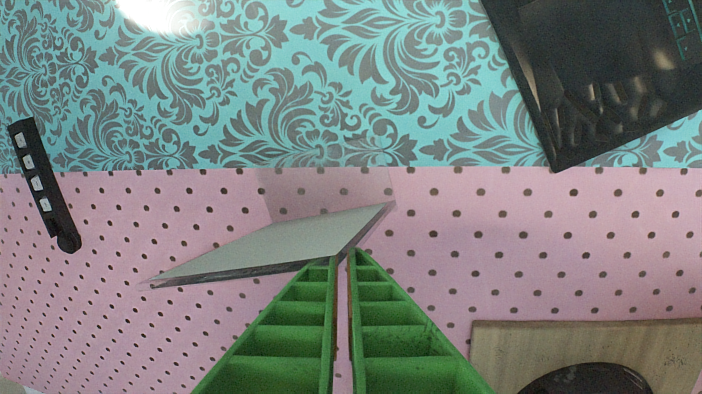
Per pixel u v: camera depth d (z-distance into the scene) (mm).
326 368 90
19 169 385
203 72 306
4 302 479
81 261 408
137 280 397
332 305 122
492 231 304
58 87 339
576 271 300
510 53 246
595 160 269
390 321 124
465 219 305
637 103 238
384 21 268
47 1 312
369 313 123
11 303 475
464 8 255
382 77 281
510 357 324
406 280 333
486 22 255
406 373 93
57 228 390
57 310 450
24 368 528
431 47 268
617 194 275
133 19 303
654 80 230
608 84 238
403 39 270
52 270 426
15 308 476
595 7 225
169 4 293
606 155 266
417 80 277
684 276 282
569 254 297
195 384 434
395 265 330
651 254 283
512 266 310
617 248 287
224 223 350
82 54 323
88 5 306
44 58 332
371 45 275
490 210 299
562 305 312
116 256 393
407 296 128
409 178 304
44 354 496
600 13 225
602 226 285
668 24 217
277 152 316
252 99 306
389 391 95
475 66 266
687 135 248
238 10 285
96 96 333
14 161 383
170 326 409
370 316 123
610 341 301
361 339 103
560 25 233
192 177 342
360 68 282
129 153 345
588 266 297
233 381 94
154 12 297
